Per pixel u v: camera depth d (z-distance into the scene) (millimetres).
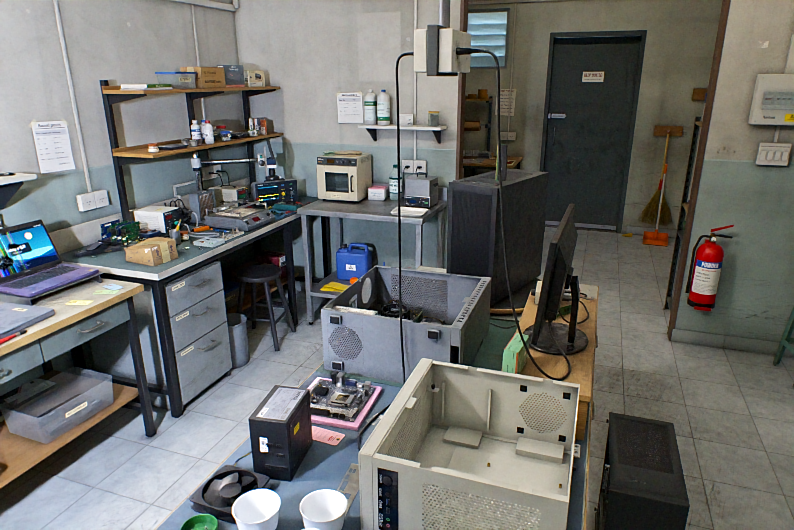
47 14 2656
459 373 1348
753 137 3130
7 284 2287
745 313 3424
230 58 3962
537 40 5809
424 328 1532
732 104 3116
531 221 2185
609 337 3667
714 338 3522
